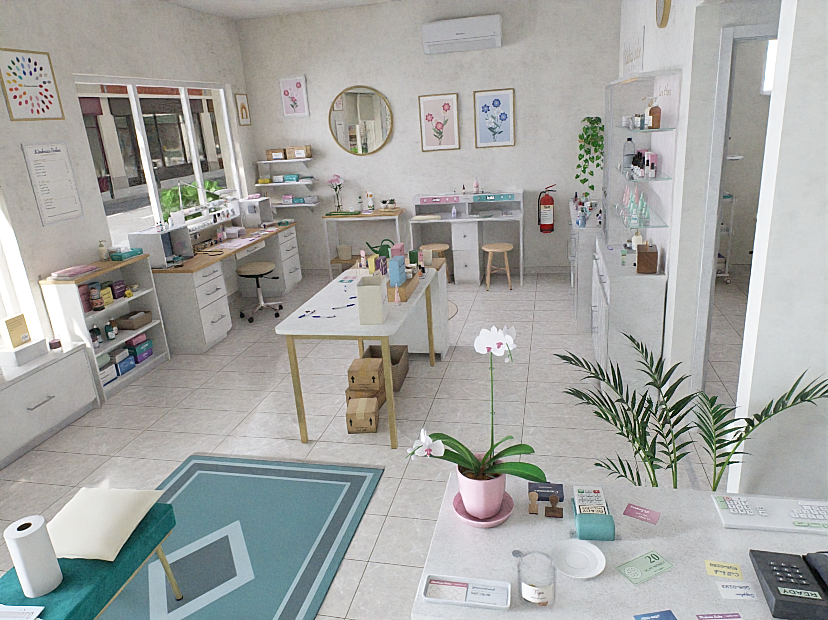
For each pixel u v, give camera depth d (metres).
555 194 6.377
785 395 1.819
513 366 4.336
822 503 1.540
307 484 3.101
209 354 5.020
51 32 4.155
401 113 6.477
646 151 3.783
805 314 1.813
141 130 5.171
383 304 3.203
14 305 4.034
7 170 3.824
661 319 3.385
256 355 4.919
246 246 5.591
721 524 1.513
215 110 6.592
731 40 2.686
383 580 2.426
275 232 6.173
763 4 2.626
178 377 4.596
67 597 1.866
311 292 6.622
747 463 2.007
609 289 3.406
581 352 4.488
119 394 4.373
